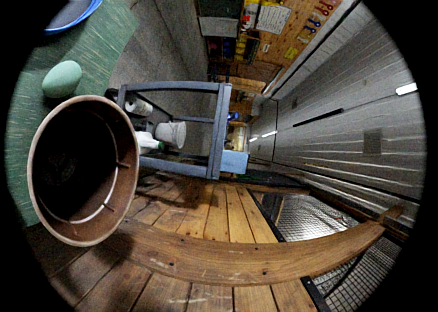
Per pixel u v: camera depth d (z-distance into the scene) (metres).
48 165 0.082
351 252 0.245
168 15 0.846
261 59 3.320
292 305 0.136
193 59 2.186
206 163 1.922
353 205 0.735
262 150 8.574
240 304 0.184
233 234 0.587
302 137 3.929
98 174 0.158
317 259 0.308
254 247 0.460
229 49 2.831
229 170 0.638
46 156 0.077
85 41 0.084
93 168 0.159
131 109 0.653
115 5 0.079
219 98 0.554
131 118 0.745
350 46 1.066
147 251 0.342
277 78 4.181
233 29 1.840
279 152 5.812
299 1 0.811
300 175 3.522
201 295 0.217
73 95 0.119
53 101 0.076
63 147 0.116
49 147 0.083
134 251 0.317
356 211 0.672
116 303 0.086
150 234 0.447
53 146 0.092
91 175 0.154
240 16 1.429
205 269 0.320
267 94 5.797
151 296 0.169
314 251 0.366
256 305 0.173
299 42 2.047
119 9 0.099
